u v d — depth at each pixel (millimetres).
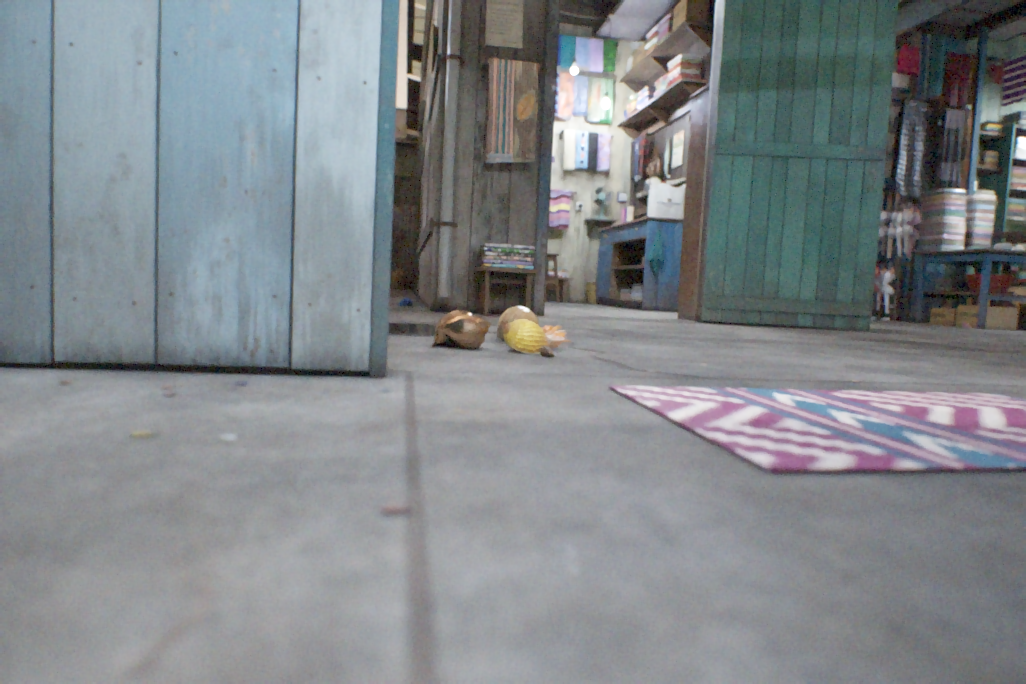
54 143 974
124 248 1005
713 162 3880
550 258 7138
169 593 331
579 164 7592
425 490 518
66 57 966
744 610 344
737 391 1108
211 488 496
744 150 3826
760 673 286
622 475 588
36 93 964
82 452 571
